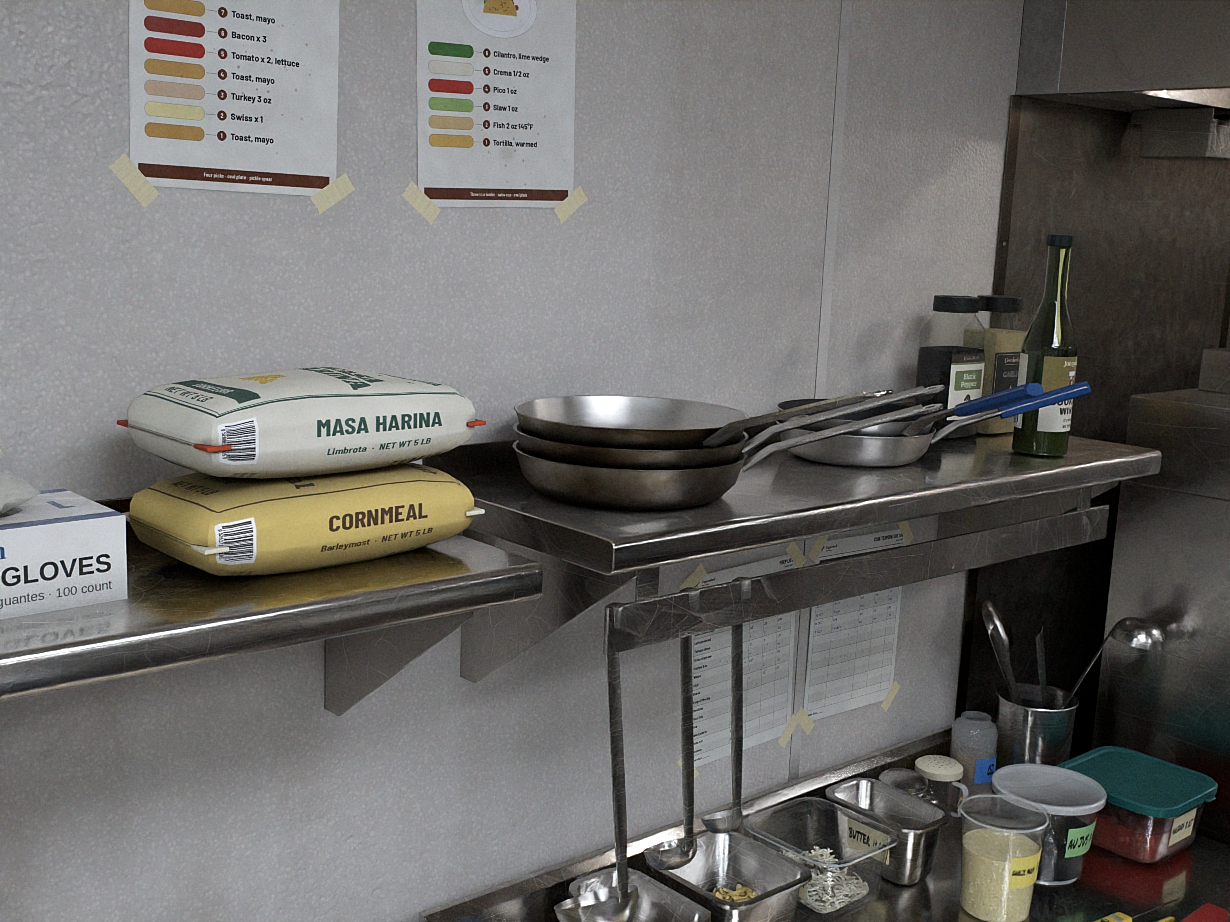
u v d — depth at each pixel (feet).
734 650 5.046
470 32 4.912
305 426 3.900
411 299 4.941
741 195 5.945
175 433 3.810
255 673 4.779
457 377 5.129
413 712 5.254
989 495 5.640
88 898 4.513
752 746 6.598
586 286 5.463
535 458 4.756
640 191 5.565
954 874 6.506
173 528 3.860
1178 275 8.546
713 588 4.883
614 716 4.660
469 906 5.397
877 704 7.228
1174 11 6.458
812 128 6.168
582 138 5.327
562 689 5.740
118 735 4.487
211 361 4.482
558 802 5.833
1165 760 7.349
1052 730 7.185
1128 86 6.661
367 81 4.683
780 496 5.095
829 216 6.331
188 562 3.858
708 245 5.865
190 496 3.913
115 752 4.490
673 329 5.813
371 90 4.698
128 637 3.420
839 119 6.266
